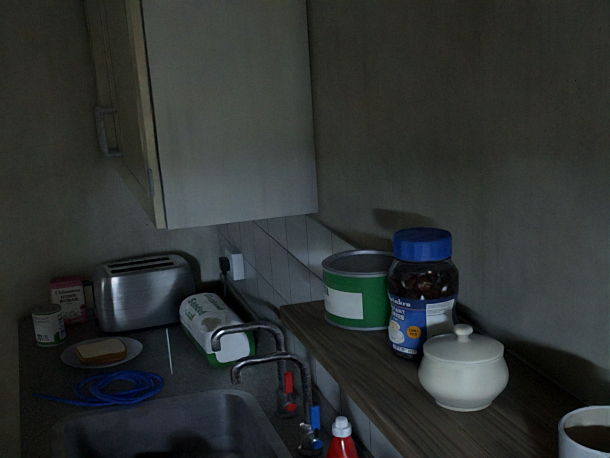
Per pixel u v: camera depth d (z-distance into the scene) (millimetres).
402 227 1287
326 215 1624
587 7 795
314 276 1731
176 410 1958
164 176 1558
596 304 852
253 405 1912
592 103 810
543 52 872
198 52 1514
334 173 1544
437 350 875
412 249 965
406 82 1195
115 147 2036
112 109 2007
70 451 1880
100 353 2174
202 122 1550
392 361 1011
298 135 1606
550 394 909
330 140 1537
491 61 971
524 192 947
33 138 2421
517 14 907
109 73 1971
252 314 2297
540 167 910
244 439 1968
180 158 1557
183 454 1986
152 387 1994
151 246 2601
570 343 907
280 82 1569
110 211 2538
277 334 1798
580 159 841
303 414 1681
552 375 950
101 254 2566
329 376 1739
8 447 2654
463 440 825
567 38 831
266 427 1810
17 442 2657
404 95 1208
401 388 940
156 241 2601
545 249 925
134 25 1473
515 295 1000
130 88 1627
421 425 857
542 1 861
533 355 982
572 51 826
